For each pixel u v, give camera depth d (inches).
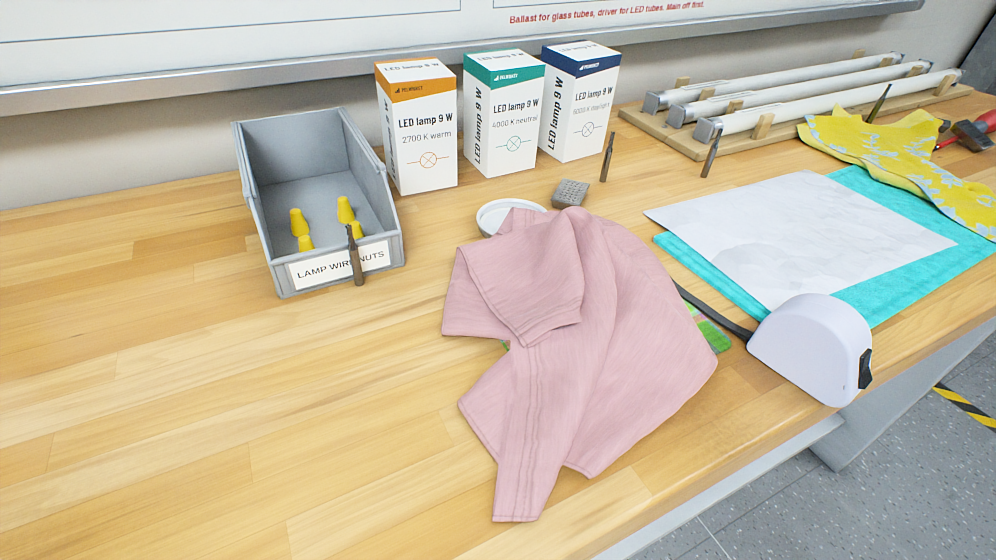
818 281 16.07
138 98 16.51
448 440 11.35
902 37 38.39
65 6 14.64
